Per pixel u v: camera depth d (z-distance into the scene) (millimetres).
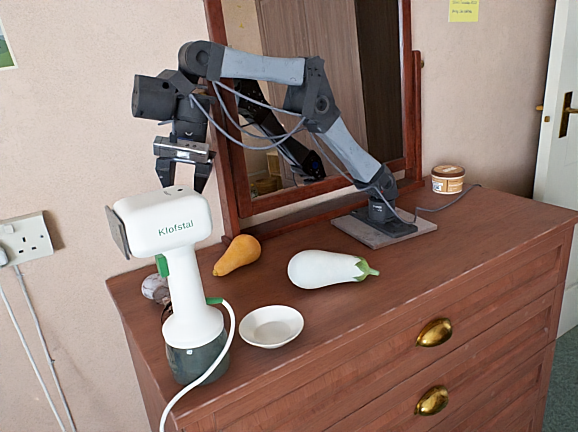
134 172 968
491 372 1071
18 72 808
